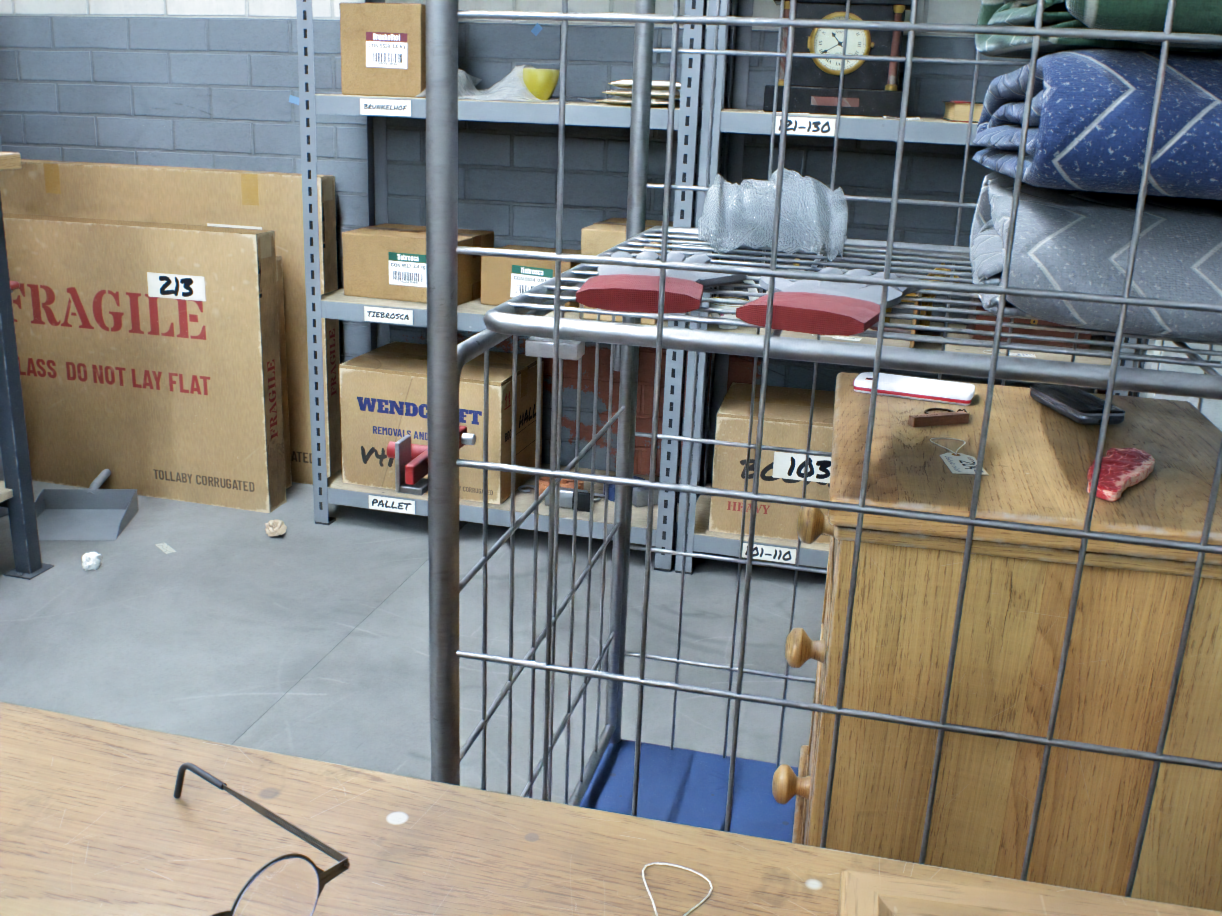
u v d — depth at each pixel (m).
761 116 2.367
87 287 2.911
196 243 2.799
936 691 0.953
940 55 2.597
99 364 2.967
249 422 2.902
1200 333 0.844
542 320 0.852
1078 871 0.974
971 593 0.923
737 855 0.534
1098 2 0.795
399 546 2.787
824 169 2.729
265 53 2.992
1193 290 0.842
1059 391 1.195
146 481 3.033
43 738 0.603
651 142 2.812
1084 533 0.788
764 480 2.622
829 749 0.987
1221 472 0.756
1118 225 0.892
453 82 0.803
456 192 0.828
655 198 2.848
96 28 3.090
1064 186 0.847
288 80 2.997
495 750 1.953
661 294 0.812
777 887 0.513
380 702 2.088
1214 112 0.803
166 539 2.771
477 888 0.505
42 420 3.062
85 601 2.431
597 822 0.555
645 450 3.039
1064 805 0.960
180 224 2.891
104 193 3.091
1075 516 0.884
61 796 0.555
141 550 2.702
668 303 0.884
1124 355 0.807
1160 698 0.917
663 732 2.028
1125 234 0.882
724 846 0.540
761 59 2.695
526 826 0.549
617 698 1.648
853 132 2.331
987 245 1.087
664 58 2.749
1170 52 0.858
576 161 2.871
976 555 0.914
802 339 0.814
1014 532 0.888
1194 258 0.858
